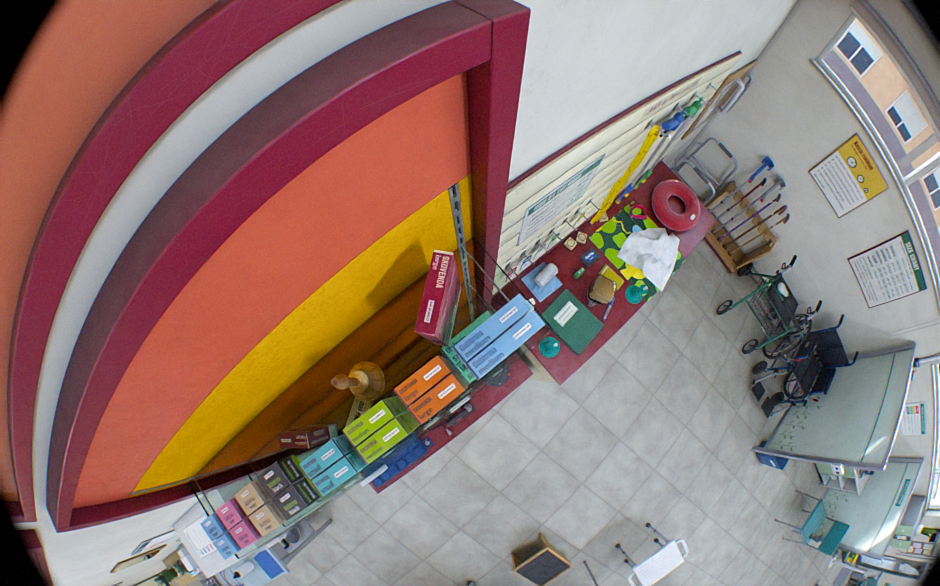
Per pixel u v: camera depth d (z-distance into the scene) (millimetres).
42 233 52
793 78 1092
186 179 166
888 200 844
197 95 108
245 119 177
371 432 497
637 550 2042
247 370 445
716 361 2403
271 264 318
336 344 656
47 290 68
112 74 57
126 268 151
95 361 133
